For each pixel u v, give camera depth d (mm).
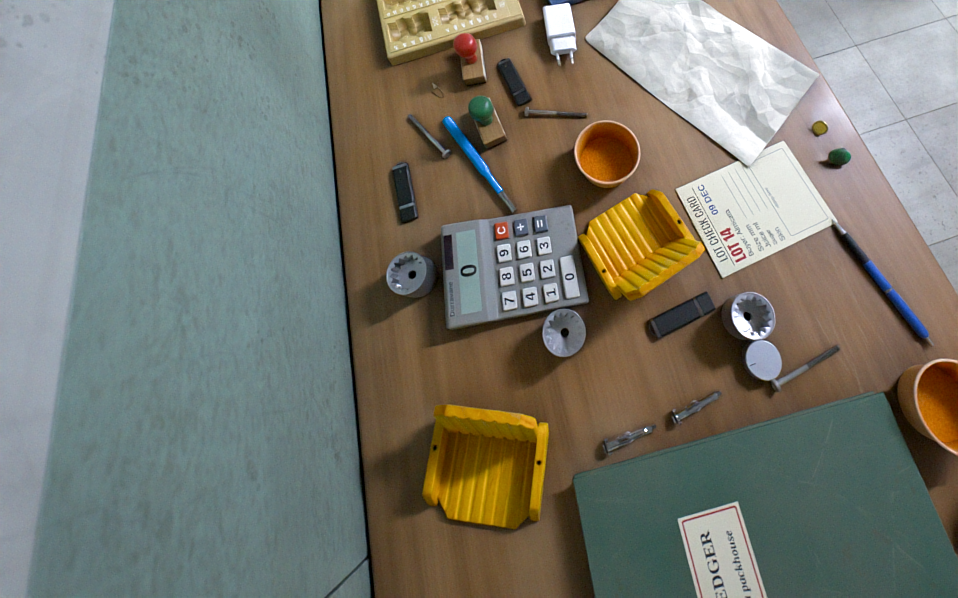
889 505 445
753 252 566
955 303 536
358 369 533
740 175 607
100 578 241
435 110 667
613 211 589
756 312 518
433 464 465
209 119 423
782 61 672
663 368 521
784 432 472
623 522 448
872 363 515
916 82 1456
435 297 562
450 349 538
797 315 538
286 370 428
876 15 1565
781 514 445
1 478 214
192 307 346
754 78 661
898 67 1480
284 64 591
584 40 706
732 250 568
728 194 597
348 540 446
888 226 575
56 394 246
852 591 421
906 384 489
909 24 1545
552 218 583
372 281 573
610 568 434
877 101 1435
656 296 552
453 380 524
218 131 431
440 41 691
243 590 320
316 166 597
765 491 453
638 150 584
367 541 475
